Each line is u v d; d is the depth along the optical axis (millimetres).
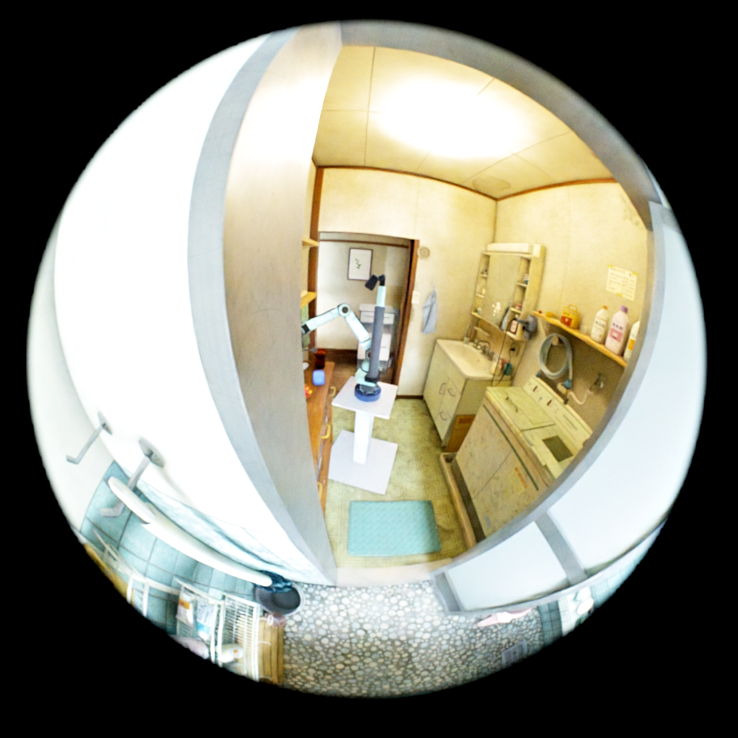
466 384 1485
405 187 1459
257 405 97
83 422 91
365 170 1376
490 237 1650
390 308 2781
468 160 927
